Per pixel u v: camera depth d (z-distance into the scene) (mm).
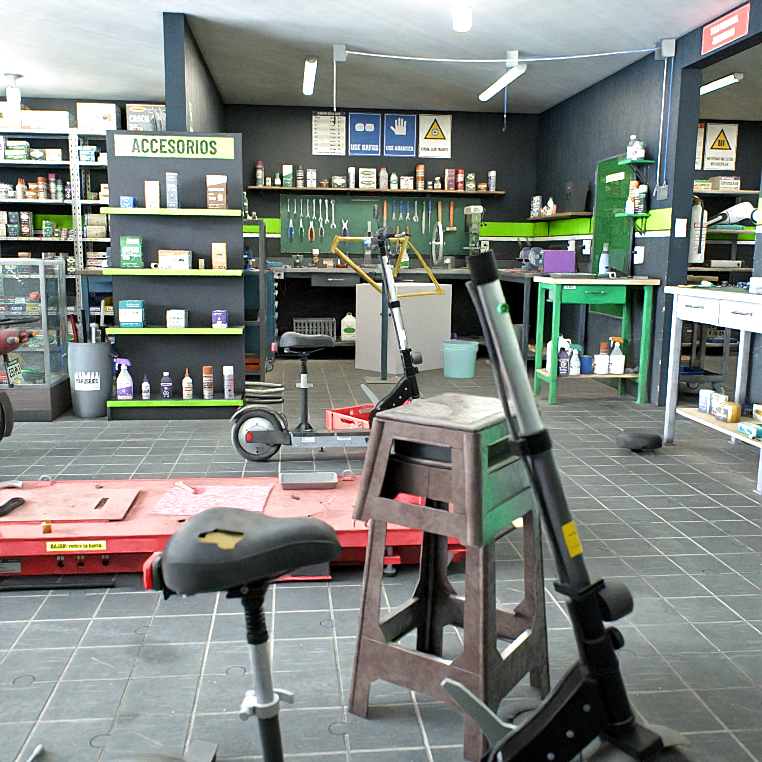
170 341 5040
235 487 2911
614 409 5368
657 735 1211
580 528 3033
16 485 2866
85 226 7379
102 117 7243
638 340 5782
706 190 7883
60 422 4751
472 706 1307
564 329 7339
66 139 7597
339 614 2290
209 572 1139
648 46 5384
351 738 1708
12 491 2800
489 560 1605
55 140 7588
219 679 1936
